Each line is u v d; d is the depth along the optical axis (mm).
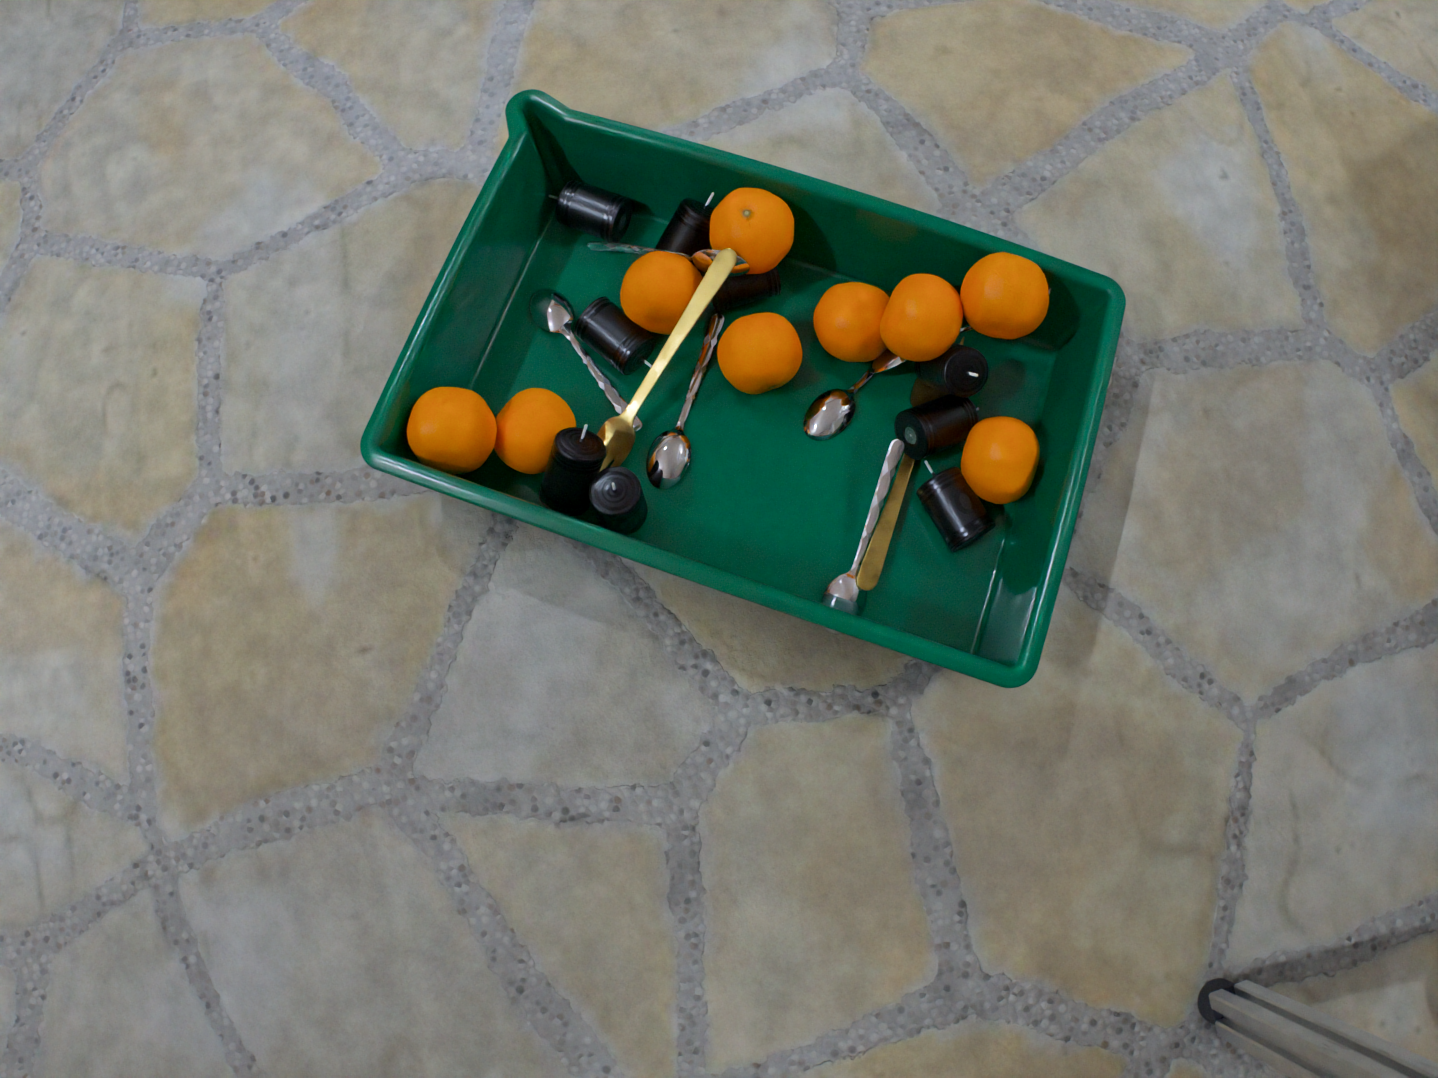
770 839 610
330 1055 574
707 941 595
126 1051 570
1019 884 604
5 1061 566
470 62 747
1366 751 622
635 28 754
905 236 634
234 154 728
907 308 592
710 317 689
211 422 675
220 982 583
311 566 649
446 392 591
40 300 699
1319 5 776
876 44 753
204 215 714
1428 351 695
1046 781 619
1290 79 753
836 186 624
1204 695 633
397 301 696
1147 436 675
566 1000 586
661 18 757
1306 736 625
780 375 635
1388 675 635
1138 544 656
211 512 658
